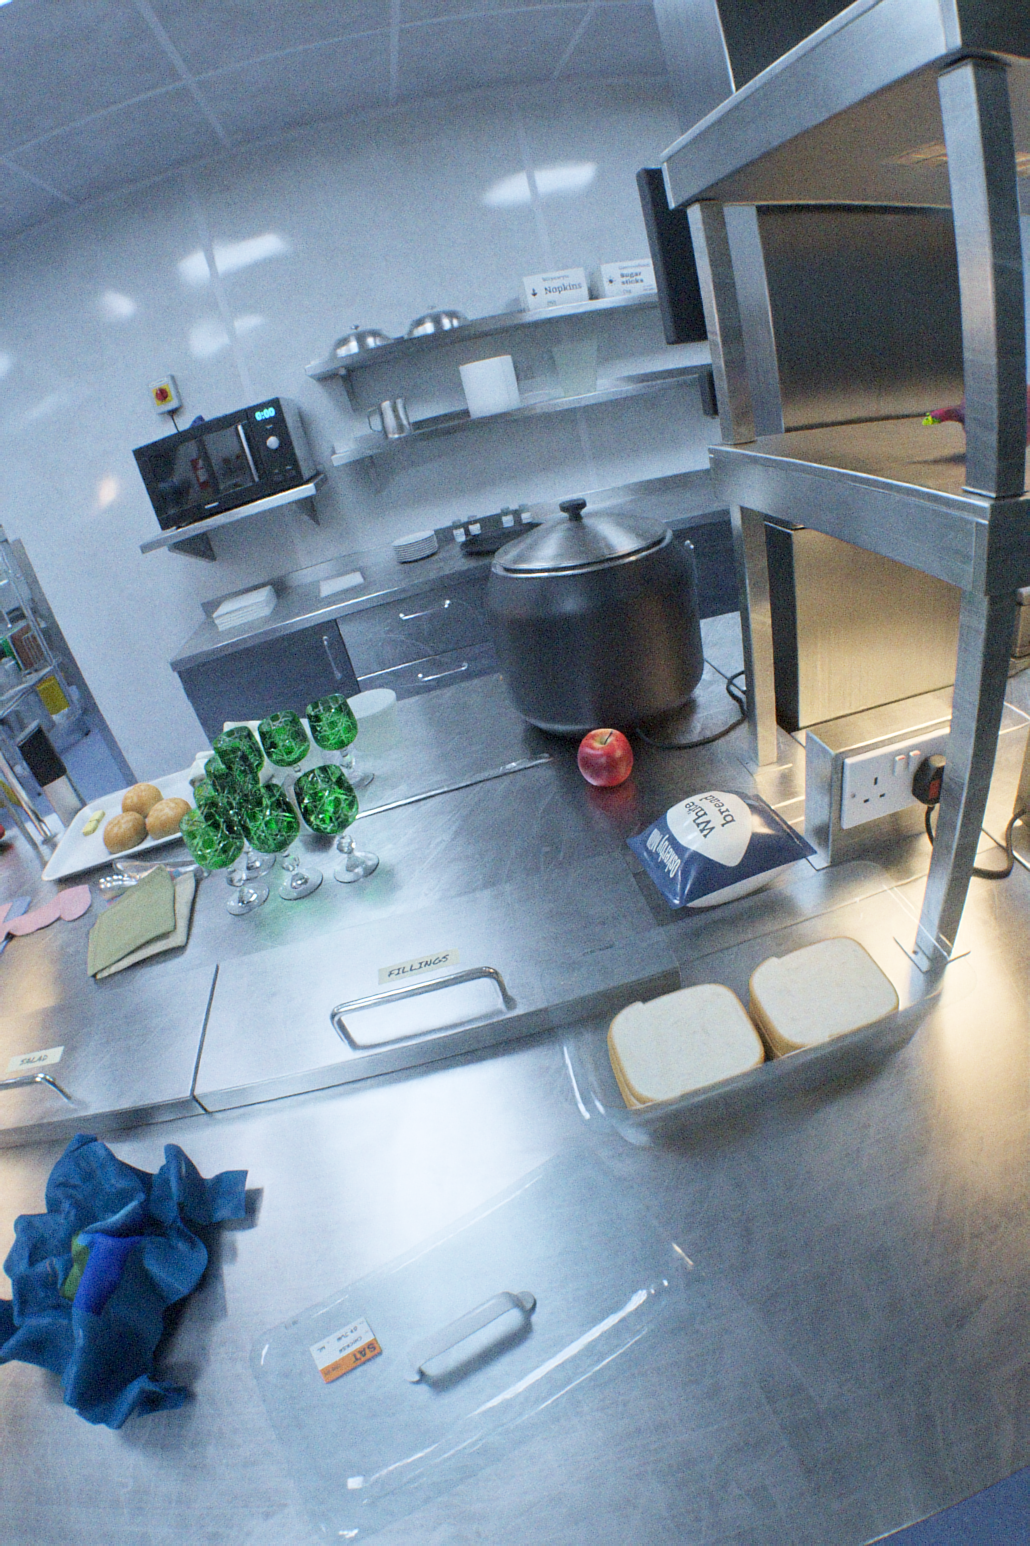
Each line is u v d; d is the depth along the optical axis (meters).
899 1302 0.370
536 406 2.234
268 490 2.056
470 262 2.138
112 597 2.502
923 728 0.667
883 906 0.673
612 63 1.700
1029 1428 0.275
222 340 2.107
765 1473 0.303
